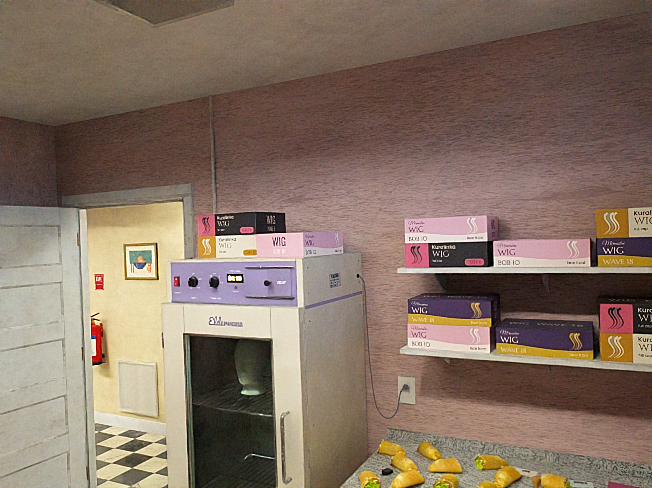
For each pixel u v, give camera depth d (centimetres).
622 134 205.5
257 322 209.7
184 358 227.2
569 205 214.7
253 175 284.9
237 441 274.5
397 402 250.7
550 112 217.1
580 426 214.9
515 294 225.1
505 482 199.3
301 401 201.4
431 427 243.4
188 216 304.1
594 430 212.6
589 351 188.1
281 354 204.9
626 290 206.2
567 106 214.1
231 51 228.4
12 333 312.2
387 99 249.1
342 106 259.8
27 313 320.8
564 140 214.9
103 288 526.1
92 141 341.4
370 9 190.9
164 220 487.4
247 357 241.2
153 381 494.8
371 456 232.5
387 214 250.5
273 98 277.9
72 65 239.2
